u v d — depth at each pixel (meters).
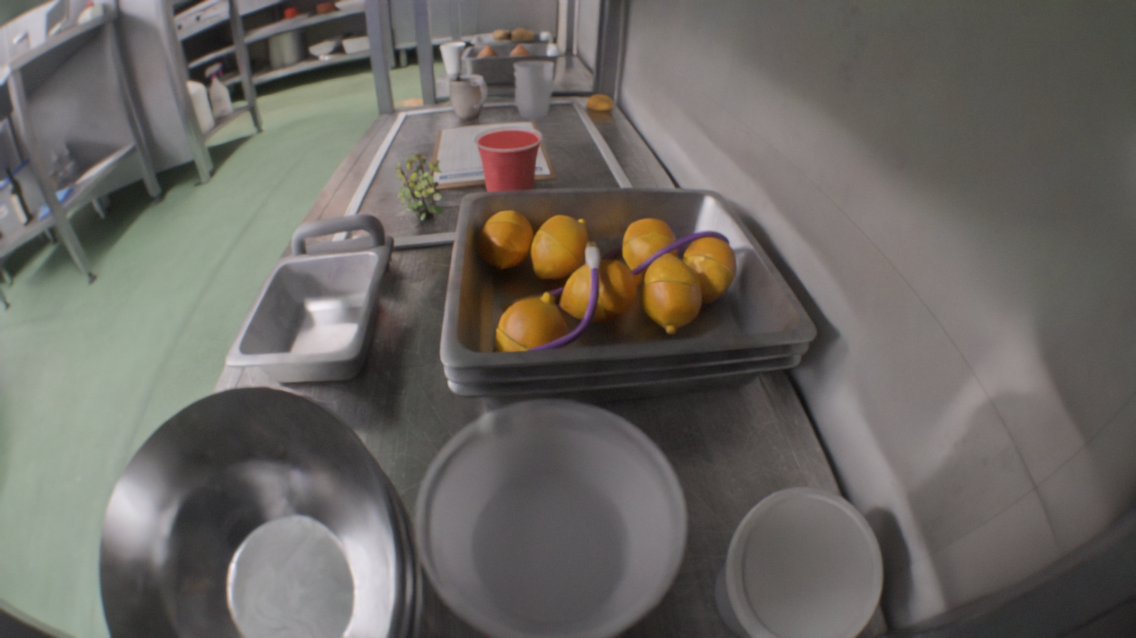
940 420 0.241
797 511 0.249
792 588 0.211
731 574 0.221
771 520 0.246
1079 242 0.112
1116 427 0.082
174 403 0.573
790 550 0.230
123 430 0.507
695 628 0.260
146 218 1.095
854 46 0.276
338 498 0.263
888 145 0.272
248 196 1.131
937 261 0.241
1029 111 0.128
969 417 0.211
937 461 0.239
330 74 2.528
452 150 0.812
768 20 0.393
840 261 0.362
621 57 1.046
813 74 0.346
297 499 0.266
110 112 0.856
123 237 1.010
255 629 0.195
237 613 0.199
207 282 0.819
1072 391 0.121
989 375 0.194
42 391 0.503
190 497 0.223
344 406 0.388
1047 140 0.120
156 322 0.714
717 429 0.389
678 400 0.412
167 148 1.084
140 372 0.609
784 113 0.414
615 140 0.881
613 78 1.059
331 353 0.353
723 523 0.322
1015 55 0.121
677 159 0.762
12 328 0.627
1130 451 0.067
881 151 0.282
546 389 0.338
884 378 0.308
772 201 0.472
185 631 0.156
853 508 0.245
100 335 0.667
